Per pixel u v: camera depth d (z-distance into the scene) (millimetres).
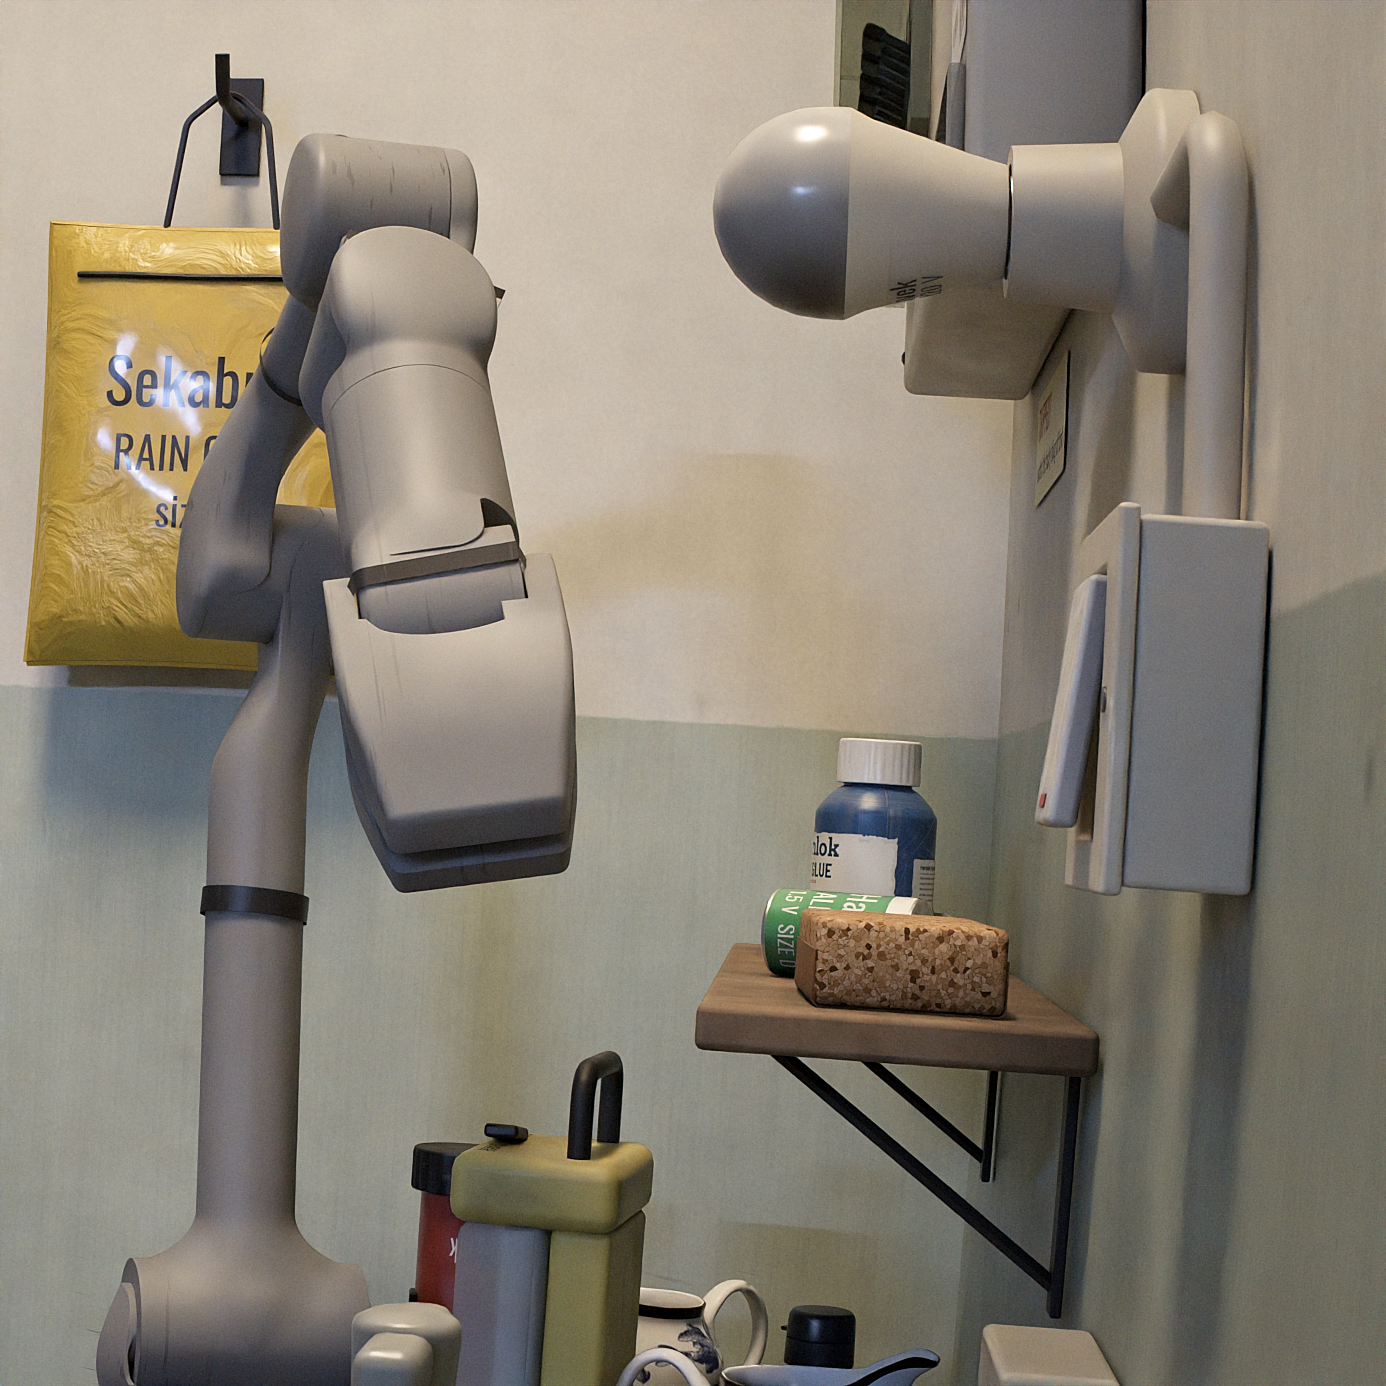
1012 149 766
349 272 1089
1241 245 638
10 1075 1608
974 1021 900
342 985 1566
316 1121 1572
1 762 1602
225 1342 1284
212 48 1561
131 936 1590
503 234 1531
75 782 1594
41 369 1589
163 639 1522
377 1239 1567
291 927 1319
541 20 1521
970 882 1491
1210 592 609
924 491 1488
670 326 1514
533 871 995
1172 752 612
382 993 1561
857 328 1492
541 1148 1230
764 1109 1519
